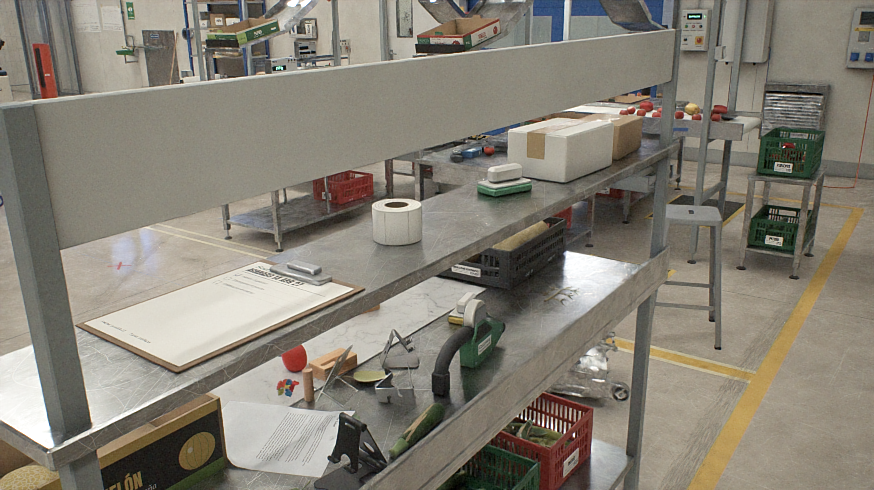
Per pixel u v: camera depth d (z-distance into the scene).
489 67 1.274
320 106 0.952
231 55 11.082
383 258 1.214
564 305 2.031
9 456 1.324
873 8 6.537
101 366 0.863
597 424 3.036
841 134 7.055
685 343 3.738
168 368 0.851
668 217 3.591
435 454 1.300
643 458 2.805
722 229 5.578
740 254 4.725
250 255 5.168
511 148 1.760
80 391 0.733
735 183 6.961
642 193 6.053
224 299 1.043
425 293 2.126
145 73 13.109
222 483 1.298
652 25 6.244
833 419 3.044
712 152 7.789
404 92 1.091
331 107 0.969
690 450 2.850
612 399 3.114
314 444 1.406
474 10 4.521
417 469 1.258
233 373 0.875
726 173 5.186
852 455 2.803
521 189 1.616
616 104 5.482
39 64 10.994
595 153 1.783
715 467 2.744
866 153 6.977
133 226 0.759
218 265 4.978
